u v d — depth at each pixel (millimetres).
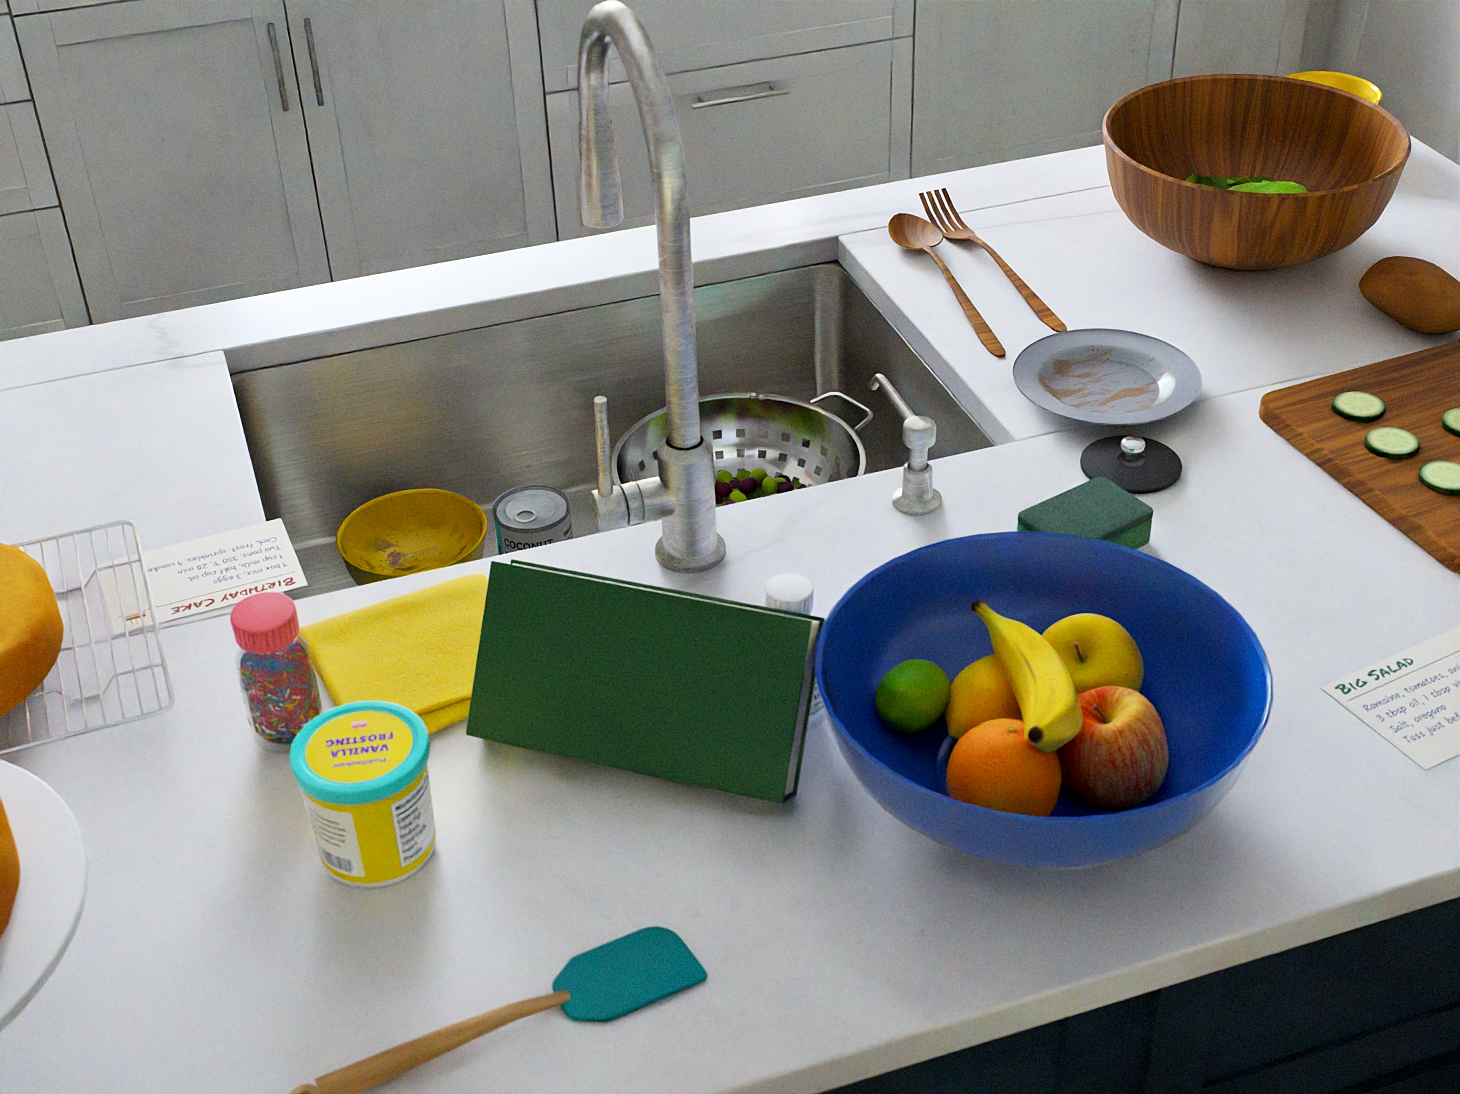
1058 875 1222
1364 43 3961
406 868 1230
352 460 1935
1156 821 1140
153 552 1544
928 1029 1124
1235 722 1259
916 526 1545
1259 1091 1990
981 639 1374
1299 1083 2008
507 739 1311
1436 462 1557
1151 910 1195
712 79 3642
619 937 1190
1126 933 1180
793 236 1979
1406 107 3875
